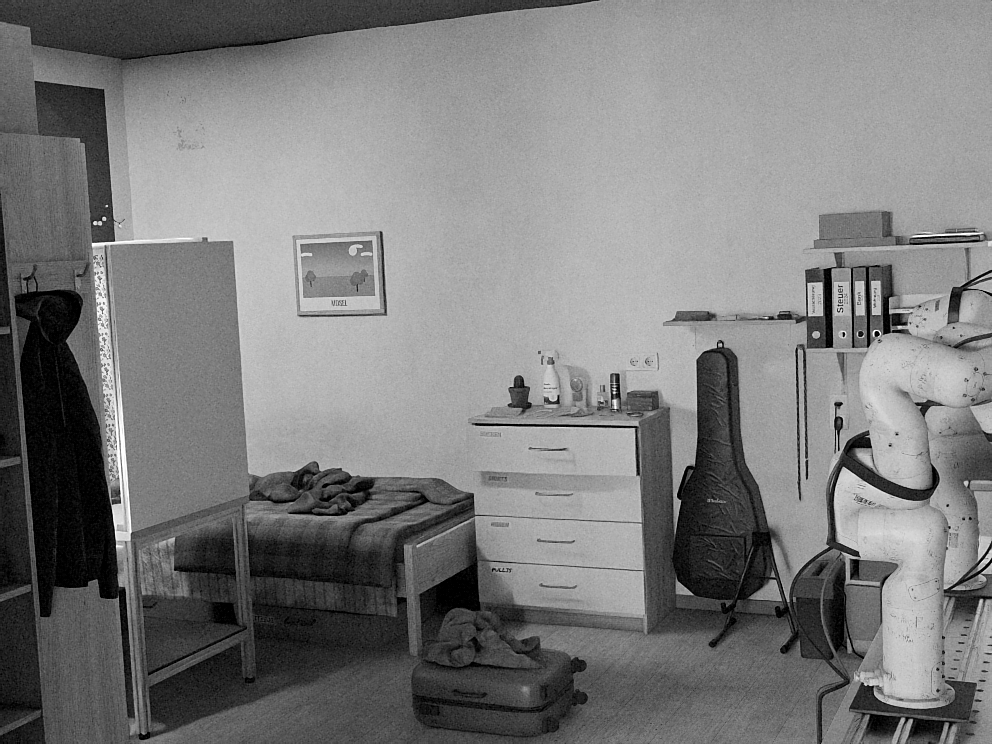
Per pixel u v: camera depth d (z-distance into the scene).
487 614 4.832
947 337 2.043
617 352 6.008
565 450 5.613
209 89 6.754
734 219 5.726
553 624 5.830
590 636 5.634
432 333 6.382
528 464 5.690
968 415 2.794
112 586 3.510
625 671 5.162
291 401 6.752
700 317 5.644
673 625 5.737
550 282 6.105
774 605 5.819
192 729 4.749
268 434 6.831
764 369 5.742
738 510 5.689
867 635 5.202
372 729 4.667
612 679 5.076
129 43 6.471
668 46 5.764
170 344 4.763
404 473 6.527
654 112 5.820
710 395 5.684
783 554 5.795
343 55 6.419
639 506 5.557
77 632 3.595
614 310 5.993
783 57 5.569
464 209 6.244
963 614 2.666
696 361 5.700
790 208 5.624
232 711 4.916
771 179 5.643
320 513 5.777
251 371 6.833
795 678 4.992
